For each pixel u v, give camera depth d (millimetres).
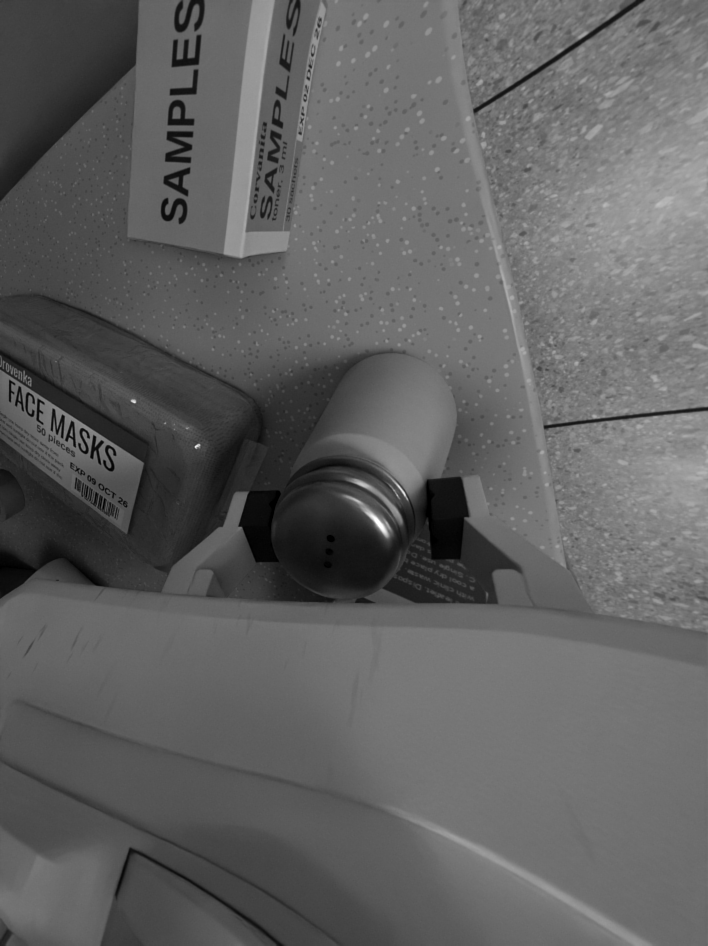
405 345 167
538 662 58
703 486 668
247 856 57
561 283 669
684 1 542
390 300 164
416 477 109
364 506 98
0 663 111
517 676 58
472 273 139
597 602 813
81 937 55
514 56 614
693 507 683
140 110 149
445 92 124
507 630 63
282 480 235
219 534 129
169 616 102
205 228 155
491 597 79
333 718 66
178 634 97
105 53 193
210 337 230
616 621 59
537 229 663
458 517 94
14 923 54
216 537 128
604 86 581
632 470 704
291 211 173
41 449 263
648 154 580
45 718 94
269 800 62
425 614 73
